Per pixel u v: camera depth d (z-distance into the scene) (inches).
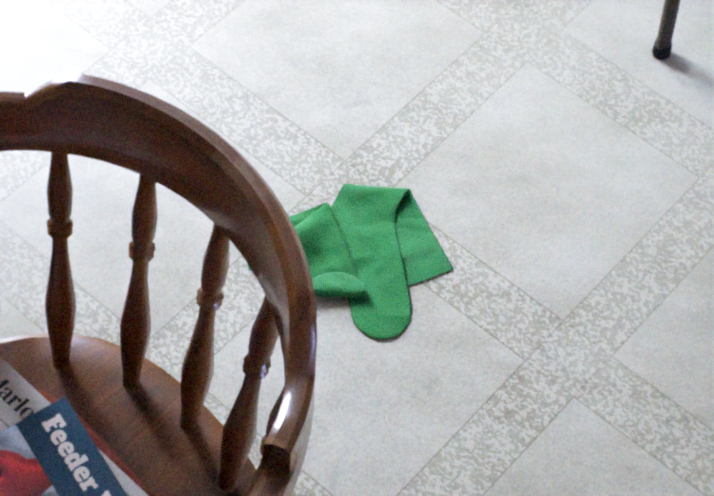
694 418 85.15
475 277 89.46
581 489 83.08
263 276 54.54
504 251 90.32
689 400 85.68
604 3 99.38
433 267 89.66
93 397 65.87
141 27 98.31
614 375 86.41
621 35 98.12
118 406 65.51
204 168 54.82
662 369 86.61
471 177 92.83
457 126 94.65
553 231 91.00
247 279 89.35
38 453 61.50
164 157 56.04
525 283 89.28
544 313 88.32
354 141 94.08
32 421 62.18
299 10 99.02
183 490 63.66
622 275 89.56
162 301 88.62
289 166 93.18
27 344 66.98
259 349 56.85
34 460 61.36
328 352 87.06
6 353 66.80
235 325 87.88
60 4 99.20
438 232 90.94
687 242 90.66
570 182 92.68
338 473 83.49
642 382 86.21
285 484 50.40
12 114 56.71
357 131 94.44
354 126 94.62
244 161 53.79
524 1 99.44
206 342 60.94
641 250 90.38
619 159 93.50
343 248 89.94
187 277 89.40
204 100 95.54
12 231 90.88
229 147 54.07
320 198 92.07
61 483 60.88
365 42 97.78
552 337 87.57
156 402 65.61
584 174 92.96
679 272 89.67
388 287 88.94
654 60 97.16
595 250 90.37
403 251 90.09
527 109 95.29
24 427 62.05
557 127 94.64
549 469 83.64
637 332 87.74
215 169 54.31
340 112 95.13
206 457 64.38
